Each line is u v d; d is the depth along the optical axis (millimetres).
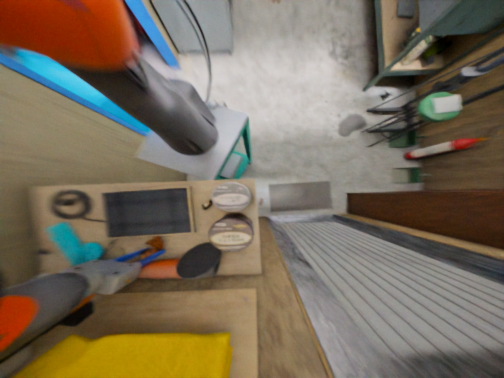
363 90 1207
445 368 189
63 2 100
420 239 572
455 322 258
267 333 215
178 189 340
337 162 1216
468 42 909
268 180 1216
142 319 239
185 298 283
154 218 340
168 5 882
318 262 486
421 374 184
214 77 1216
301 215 1213
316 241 683
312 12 1216
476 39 877
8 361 169
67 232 356
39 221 366
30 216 359
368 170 1216
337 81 1216
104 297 294
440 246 511
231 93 1216
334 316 272
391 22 1004
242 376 160
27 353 183
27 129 364
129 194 340
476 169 910
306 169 1216
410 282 369
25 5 93
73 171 451
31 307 136
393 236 676
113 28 126
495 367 188
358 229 834
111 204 340
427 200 645
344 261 486
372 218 957
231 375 161
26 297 139
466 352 211
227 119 460
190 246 366
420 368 190
